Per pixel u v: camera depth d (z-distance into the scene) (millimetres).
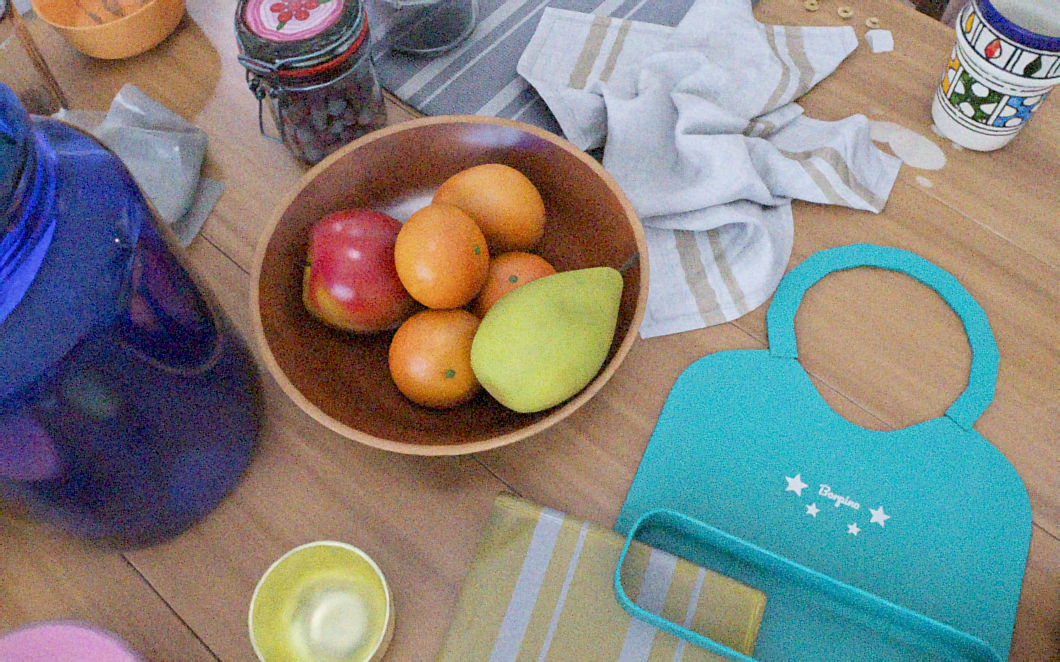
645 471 470
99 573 454
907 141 589
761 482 466
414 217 446
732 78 573
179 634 437
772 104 587
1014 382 495
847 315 521
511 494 458
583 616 423
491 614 425
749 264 523
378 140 526
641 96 545
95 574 454
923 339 511
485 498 470
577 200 522
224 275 549
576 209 524
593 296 431
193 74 643
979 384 492
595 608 425
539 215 495
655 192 547
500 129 529
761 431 481
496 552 439
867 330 516
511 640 419
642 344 515
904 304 524
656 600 424
